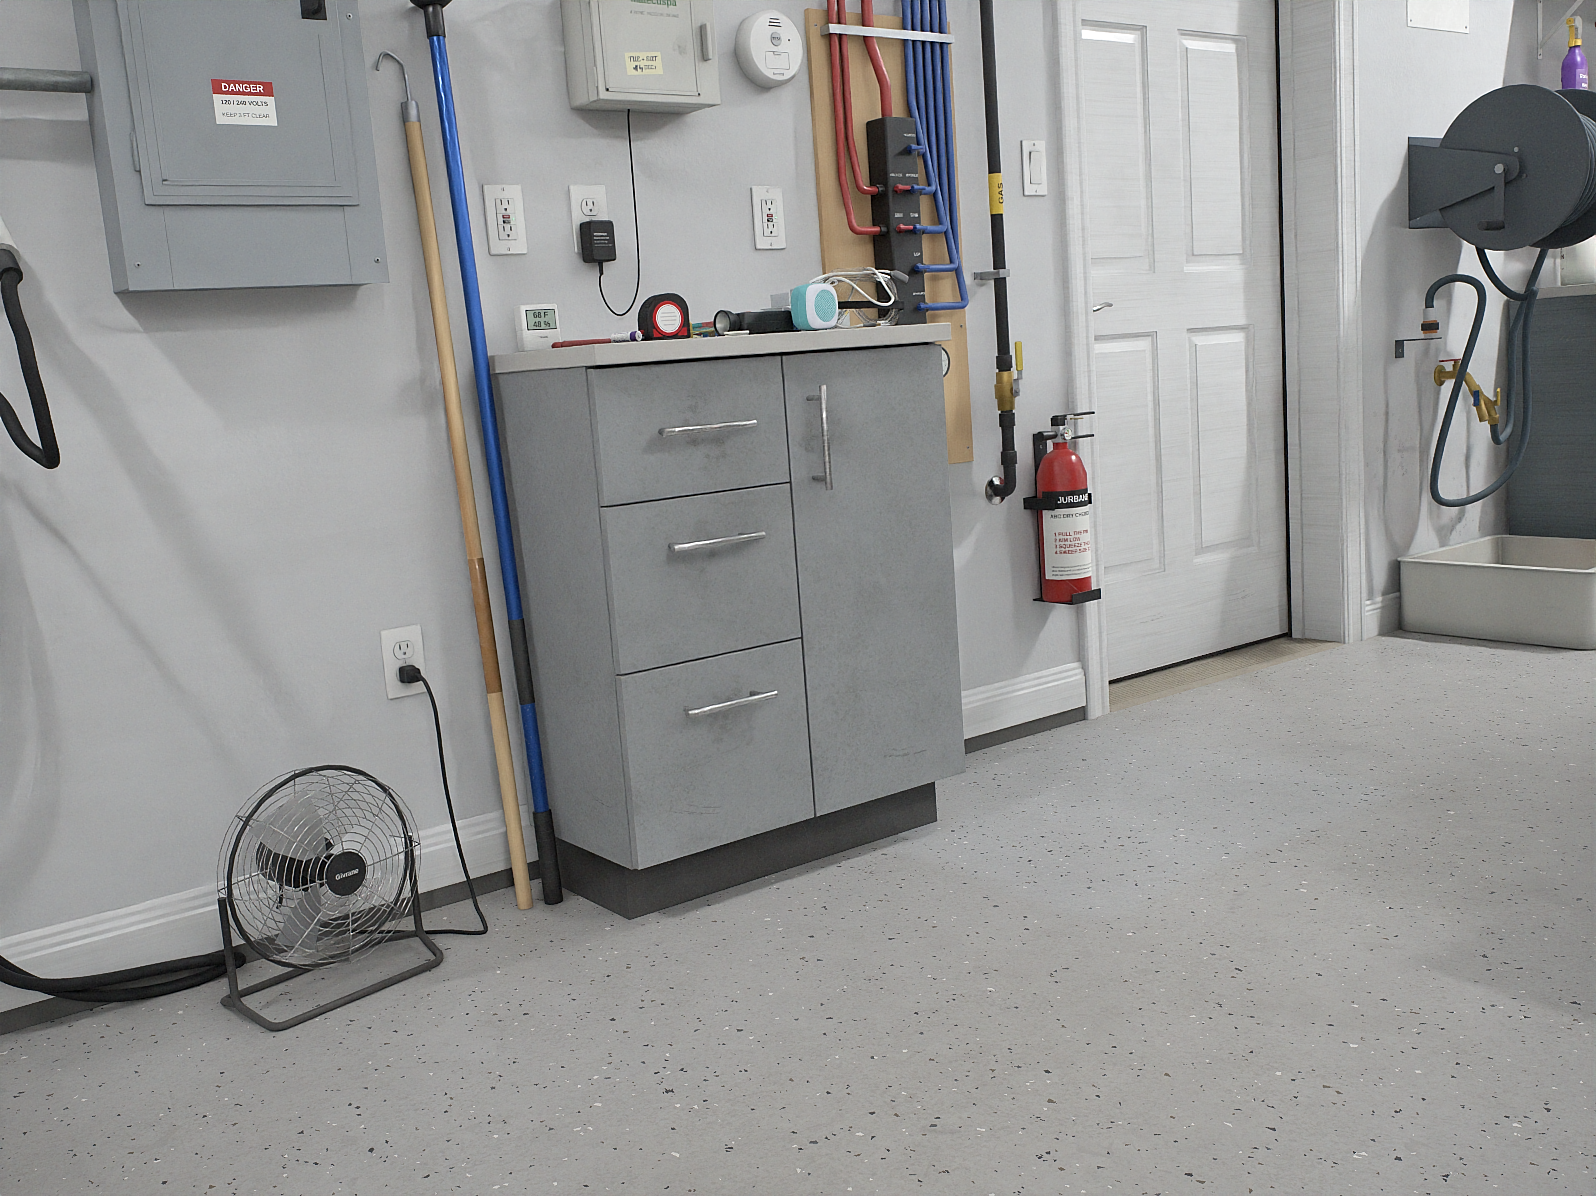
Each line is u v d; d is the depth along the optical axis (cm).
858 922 231.6
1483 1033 181.7
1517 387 439.7
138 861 223.7
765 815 245.4
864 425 251.3
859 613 253.9
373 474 240.3
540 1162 167.9
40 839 215.4
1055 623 337.1
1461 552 428.2
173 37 207.2
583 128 257.5
